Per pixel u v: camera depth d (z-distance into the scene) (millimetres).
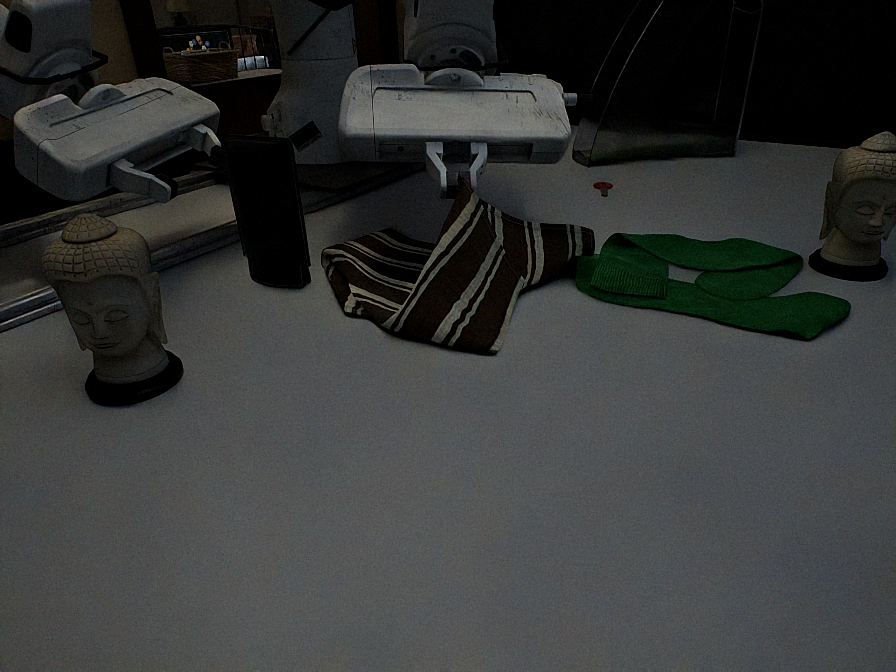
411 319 484
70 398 440
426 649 264
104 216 806
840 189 556
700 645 262
